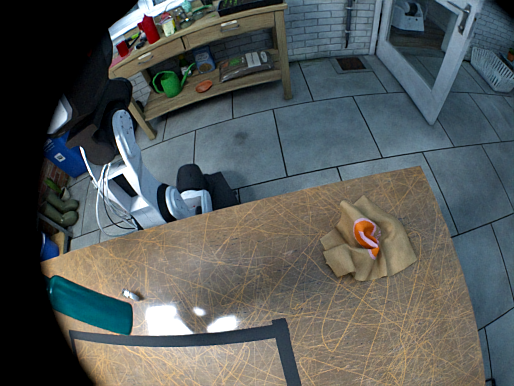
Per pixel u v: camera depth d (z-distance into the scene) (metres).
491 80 1.927
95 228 1.413
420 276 0.570
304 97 1.809
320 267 0.586
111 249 0.599
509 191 1.488
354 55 2.054
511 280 1.235
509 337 1.086
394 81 1.905
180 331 0.519
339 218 0.632
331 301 0.554
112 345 0.479
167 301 0.548
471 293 1.228
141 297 0.547
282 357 0.503
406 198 0.651
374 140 1.639
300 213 0.638
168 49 1.075
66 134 1.200
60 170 1.485
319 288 0.567
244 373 0.485
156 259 0.591
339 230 0.616
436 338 0.507
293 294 0.562
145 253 0.597
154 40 0.972
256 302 0.554
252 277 0.577
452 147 1.629
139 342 0.495
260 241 0.611
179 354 0.494
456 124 1.723
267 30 1.640
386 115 1.732
